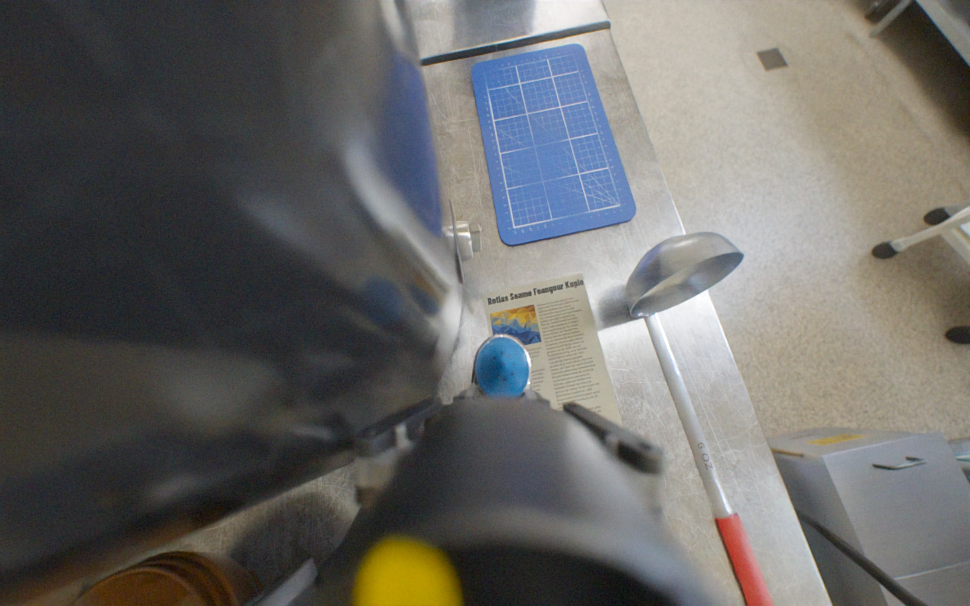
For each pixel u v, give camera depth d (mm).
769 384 1099
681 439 244
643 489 92
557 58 365
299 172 50
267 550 234
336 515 239
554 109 343
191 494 67
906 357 1105
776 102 1459
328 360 80
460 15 400
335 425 108
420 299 129
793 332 1148
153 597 196
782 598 212
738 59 1548
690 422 244
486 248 301
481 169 329
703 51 1575
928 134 1368
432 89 365
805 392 1086
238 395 59
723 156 1388
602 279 286
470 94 360
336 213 62
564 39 379
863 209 1279
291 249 54
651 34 1628
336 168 59
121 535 60
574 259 293
